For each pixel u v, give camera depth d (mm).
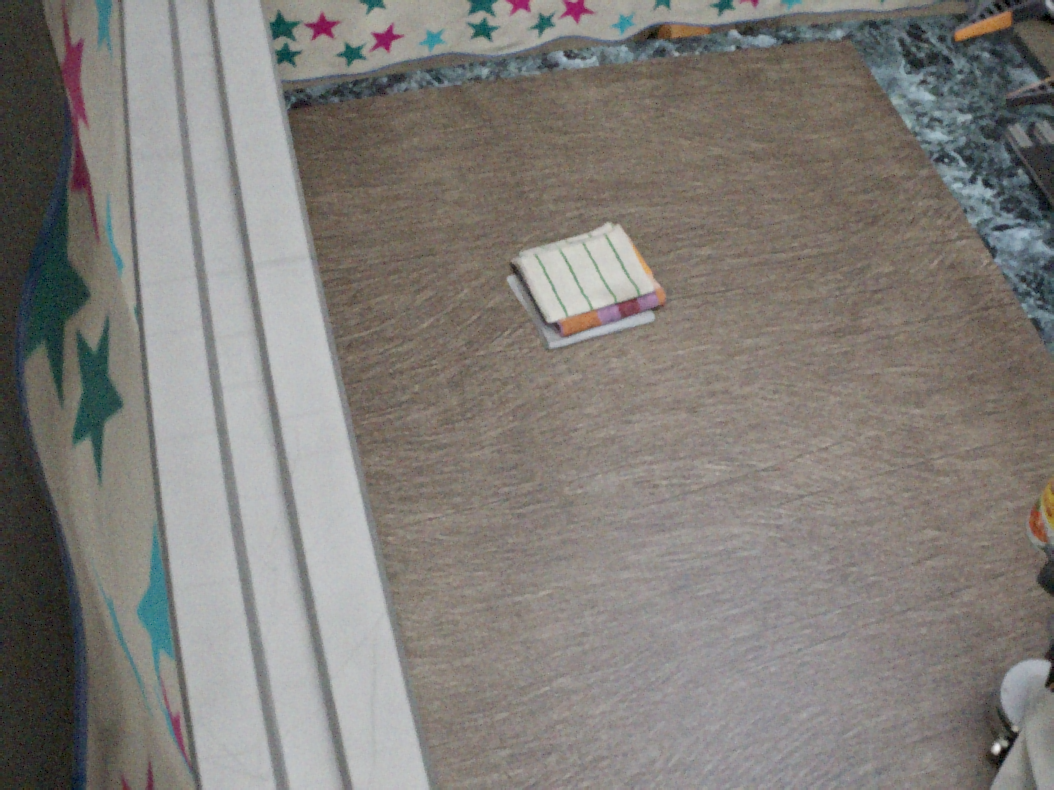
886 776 1102
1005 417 1348
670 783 1099
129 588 353
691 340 1400
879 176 1570
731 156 1580
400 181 1537
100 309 326
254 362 270
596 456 1306
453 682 1154
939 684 1157
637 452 1310
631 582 1221
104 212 436
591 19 1689
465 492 1277
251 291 272
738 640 1185
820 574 1229
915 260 1484
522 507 1268
